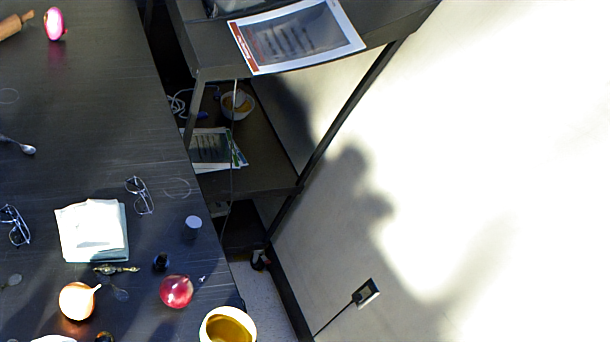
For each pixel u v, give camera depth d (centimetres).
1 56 127.9
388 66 131.0
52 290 86.5
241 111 171.3
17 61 127.0
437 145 117.3
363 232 139.4
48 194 99.9
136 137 111.1
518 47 108.7
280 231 189.9
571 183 100.0
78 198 99.6
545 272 102.0
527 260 103.6
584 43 102.4
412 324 125.3
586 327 99.4
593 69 100.8
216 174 160.2
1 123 112.5
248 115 178.8
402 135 125.3
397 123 126.8
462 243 112.1
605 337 98.3
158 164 106.1
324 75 153.3
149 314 84.2
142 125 113.7
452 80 116.6
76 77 123.9
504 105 108.3
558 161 101.4
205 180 158.4
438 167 116.8
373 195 134.3
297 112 168.1
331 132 137.4
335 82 148.4
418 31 125.5
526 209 103.8
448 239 114.6
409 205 123.2
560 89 103.0
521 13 109.9
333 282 157.1
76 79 123.4
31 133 110.8
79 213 94.8
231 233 191.3
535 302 103.3
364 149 136.8
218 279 88.9
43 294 85.9
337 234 151.8
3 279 87.5
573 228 99.6
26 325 82.2
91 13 140.9
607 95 99.1
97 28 137.0
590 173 98.8
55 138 110.0
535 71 105.9
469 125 112.4
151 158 107.2
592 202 98.3
